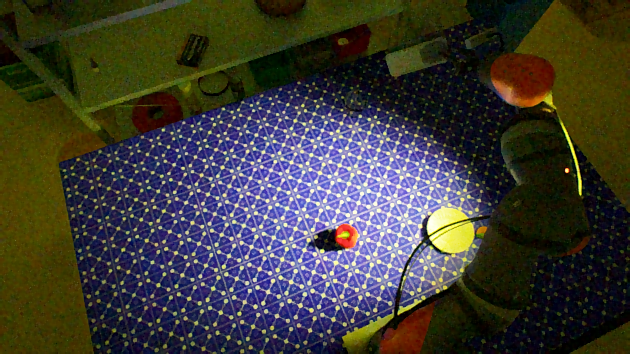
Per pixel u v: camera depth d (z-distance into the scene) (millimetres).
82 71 1684
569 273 1410
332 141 1615
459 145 1611
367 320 1343
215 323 1336
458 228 1465
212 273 1402
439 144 1613
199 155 1586
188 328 1329
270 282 1391
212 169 1562
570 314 1355
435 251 1438
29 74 2500
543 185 838
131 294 1371
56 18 1303
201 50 1687
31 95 2654
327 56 2143
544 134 899
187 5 1836
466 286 881
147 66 1696
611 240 1458
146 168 1562
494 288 842
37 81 2570
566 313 1356
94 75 1676
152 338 1316
